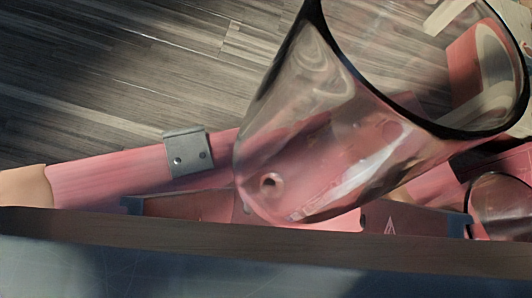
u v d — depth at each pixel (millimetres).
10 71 771
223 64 949
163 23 959
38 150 709
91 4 922
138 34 918
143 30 929
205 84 902
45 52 818
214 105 879
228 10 1053
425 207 66
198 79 903
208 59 943
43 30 844
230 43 992
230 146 273
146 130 797
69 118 759
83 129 756
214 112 870
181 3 1013
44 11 871
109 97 810
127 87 835
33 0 878
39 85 775
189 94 874
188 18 993
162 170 249
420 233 64
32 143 712
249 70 964
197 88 889
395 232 79
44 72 793
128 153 247
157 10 976
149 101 834
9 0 857
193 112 853
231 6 1064
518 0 1353
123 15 934
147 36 924
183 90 875
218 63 946
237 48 990
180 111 845
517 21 1028
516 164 732
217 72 931
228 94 907
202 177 254
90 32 879
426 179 312
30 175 221
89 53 850
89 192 228
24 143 707
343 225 268
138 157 248
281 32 1070
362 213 119
